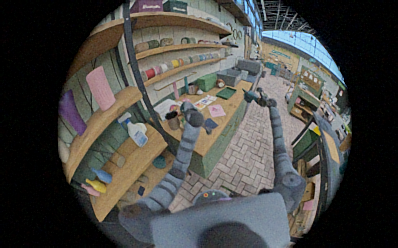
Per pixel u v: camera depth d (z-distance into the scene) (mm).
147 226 73
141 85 288
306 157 897
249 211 83
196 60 793
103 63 217
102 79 179
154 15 171
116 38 136
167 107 669
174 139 640
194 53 802
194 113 317
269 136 1598
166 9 200
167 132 624
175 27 449
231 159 1370
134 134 456
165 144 558
